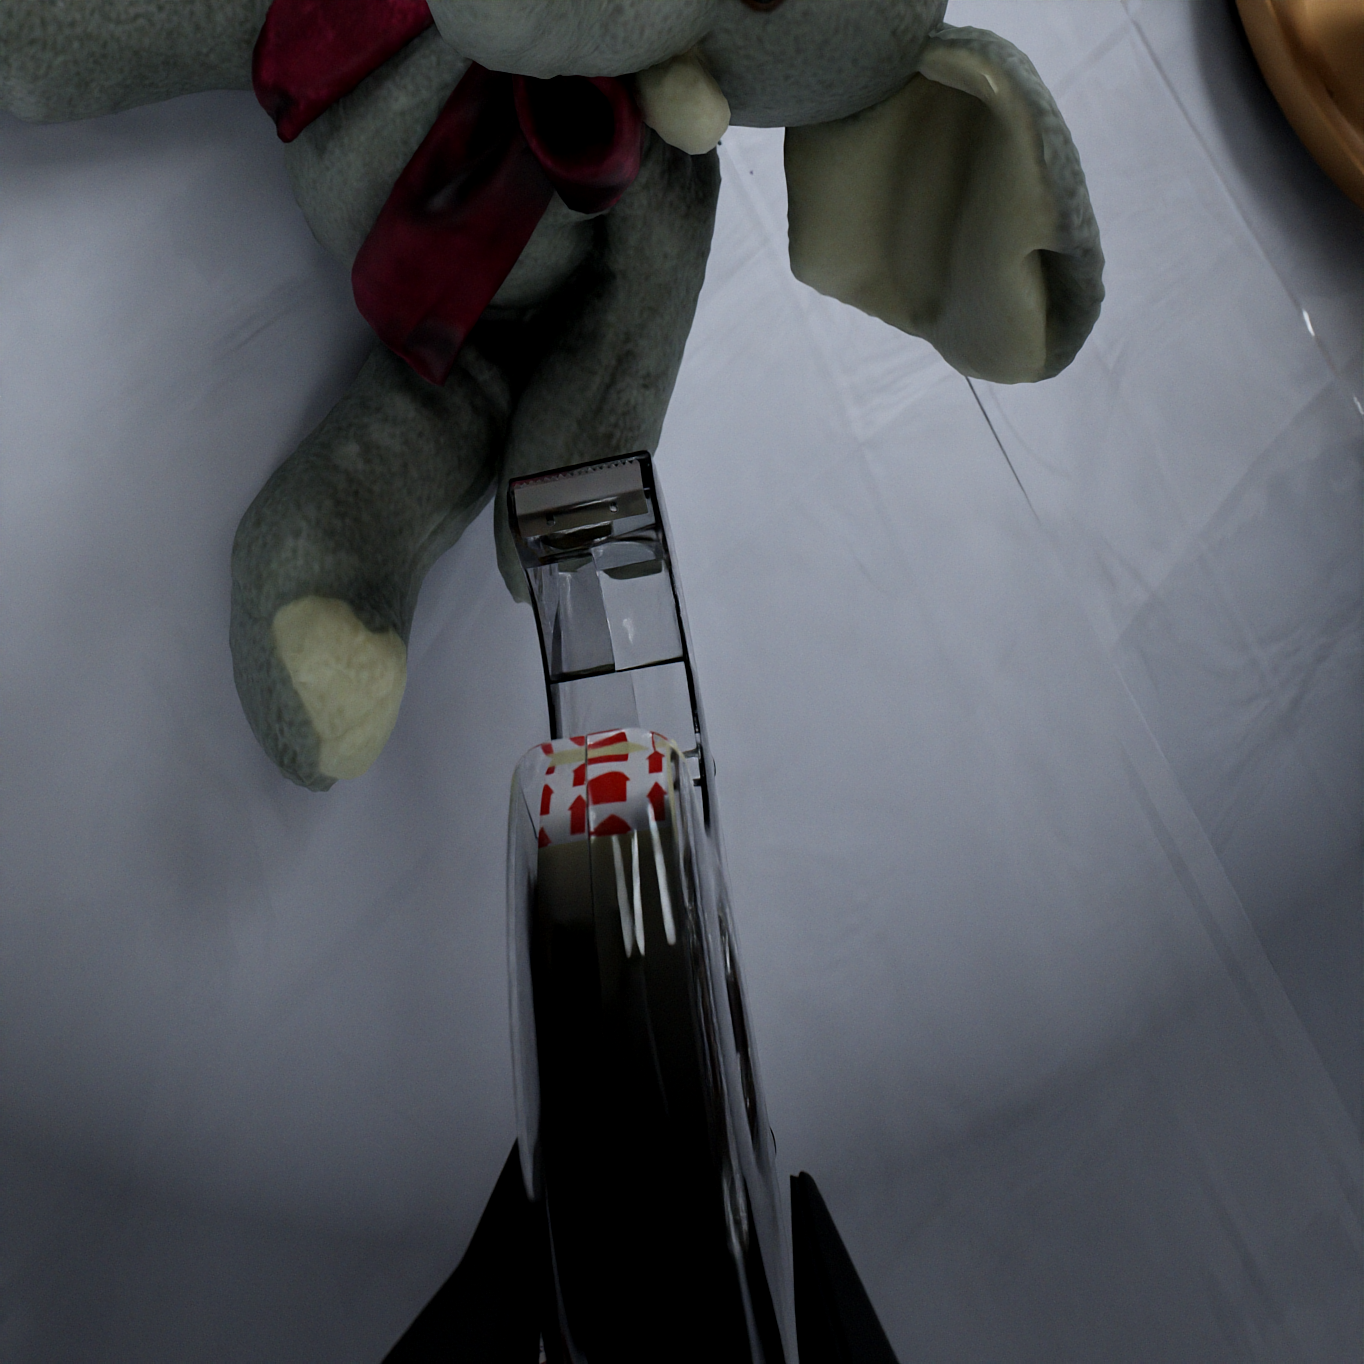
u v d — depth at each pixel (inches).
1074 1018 15.45
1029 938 15.52
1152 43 22.74
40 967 10.94
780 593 15.45
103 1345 10.46
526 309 13.12
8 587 11.66
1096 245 9.33
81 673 11.70
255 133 14.18
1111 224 20.61
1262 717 18.45
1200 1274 15.15
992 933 15.30
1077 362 19.20
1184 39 23.20
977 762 15.99
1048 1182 14.63
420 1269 11.55
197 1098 11.16
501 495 12.02
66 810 11.34
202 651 12.21
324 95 11.53
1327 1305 15.79
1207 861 17.04
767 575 15.45
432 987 12.25
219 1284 10.88
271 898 11.85
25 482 11.99
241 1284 10.95
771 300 16.89
